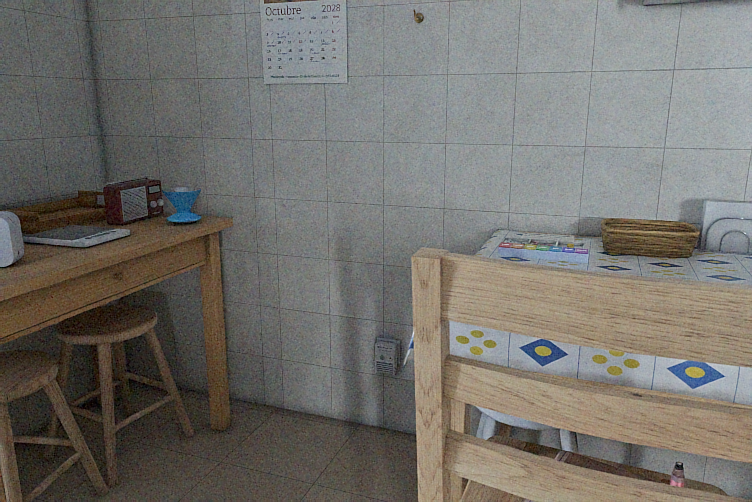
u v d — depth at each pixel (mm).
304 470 1858
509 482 720
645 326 585
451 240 1855
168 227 1806
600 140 1642
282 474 1838
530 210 1750
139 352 2424
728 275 1300
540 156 1706
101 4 2108
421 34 1746
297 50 1887
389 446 1987
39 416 2089
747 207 1453
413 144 1828
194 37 2010
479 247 1829
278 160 2004
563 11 1602
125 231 1668
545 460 702
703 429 605
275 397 2235
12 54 1886
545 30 1628
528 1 1626
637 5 1540
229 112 2028
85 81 2152
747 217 1457
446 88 1755
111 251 1511
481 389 698
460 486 1122
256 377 2245
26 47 1928
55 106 2044
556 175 1703
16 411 2003
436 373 711
